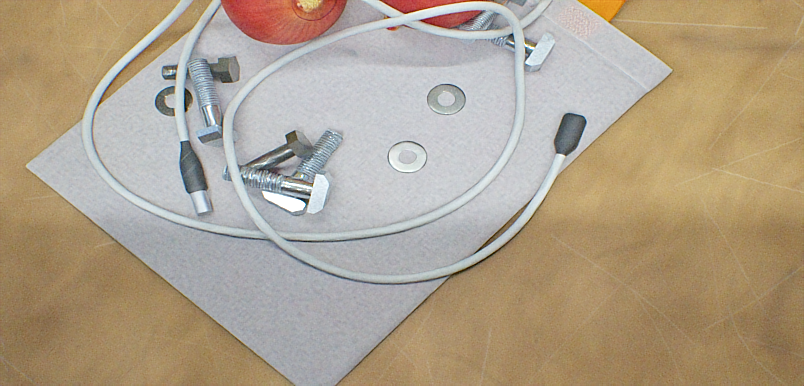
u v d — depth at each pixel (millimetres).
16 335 571
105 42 620
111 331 570
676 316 568
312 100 596
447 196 580
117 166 590
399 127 591
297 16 545
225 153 559
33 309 575
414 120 592
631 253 578
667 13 619
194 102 598
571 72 599
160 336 569
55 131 604
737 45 612
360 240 572
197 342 568
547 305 571
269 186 560
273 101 596
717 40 614
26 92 611
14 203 592
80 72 614
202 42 612
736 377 558
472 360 563
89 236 586
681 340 564
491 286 574
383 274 569
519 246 580
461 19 565
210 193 582
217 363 565
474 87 597
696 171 591
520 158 587
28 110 608
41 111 608
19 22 624
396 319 566
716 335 565
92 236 586
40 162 596
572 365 561
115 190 582
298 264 570
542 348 564
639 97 599
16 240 586
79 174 591
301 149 564
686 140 596
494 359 563
